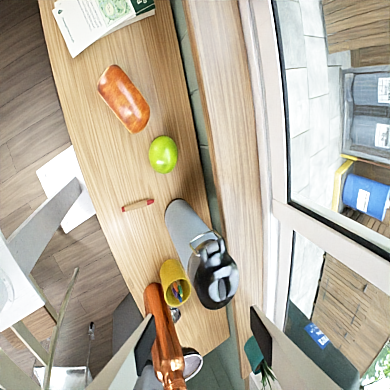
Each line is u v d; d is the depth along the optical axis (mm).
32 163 856
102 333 1339
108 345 1395
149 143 397
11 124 744
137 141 385
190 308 579
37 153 859
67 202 776
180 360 310
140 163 399
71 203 819
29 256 400
